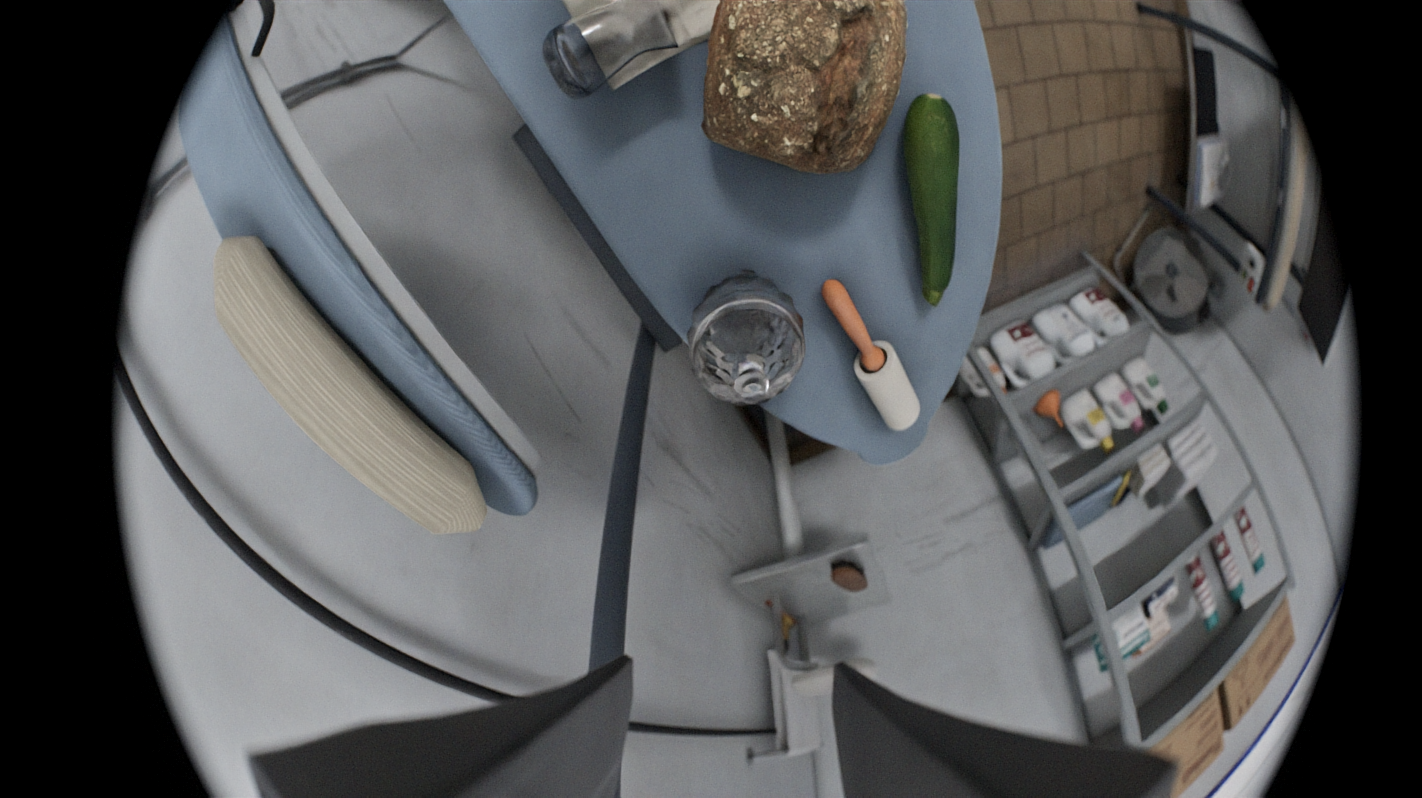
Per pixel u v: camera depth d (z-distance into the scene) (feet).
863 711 0.199
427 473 0.652
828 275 1.221
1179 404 3.100
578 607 1.725
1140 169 2.881
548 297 2.280
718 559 3.385
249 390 0.485
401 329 0.611
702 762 2.036
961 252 1.157
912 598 4.293
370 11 0.775
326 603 0.626
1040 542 3.517
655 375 3.430
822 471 6.069
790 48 0.560
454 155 1.626
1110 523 3.236
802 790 3.108
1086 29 1.843
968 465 4.853
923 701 3.500
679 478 3.228
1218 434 2.409
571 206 1.342
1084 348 3.667
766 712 3.118
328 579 0.663
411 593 0.958
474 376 0.845
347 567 0.749
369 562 0.838
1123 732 1.379
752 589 3.325
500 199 1.999
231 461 0.386
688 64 0.766
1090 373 3.435
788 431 6.033
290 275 0.397
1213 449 1.916
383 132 1.097
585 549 1.931
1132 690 2.037
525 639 1.359
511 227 2.061
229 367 0.399
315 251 0.397
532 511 1.676
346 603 0.699
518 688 1.215
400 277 1.220
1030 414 3.856
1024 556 3.773
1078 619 2.957
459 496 0.715
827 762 3.572
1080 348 3.702
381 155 1.100
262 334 0.314
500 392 1.701
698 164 0.958
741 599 3.531
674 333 1.808
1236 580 1.147
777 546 5.157
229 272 0.210
